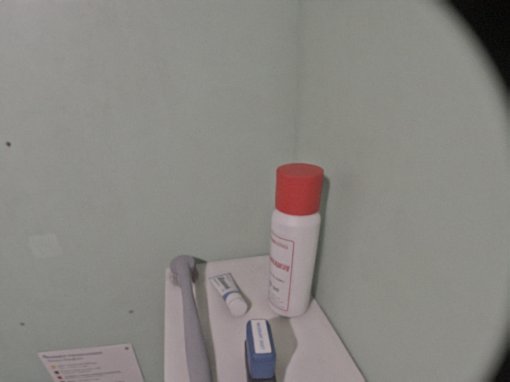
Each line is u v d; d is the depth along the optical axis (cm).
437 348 18.9
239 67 36.4
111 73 34.8
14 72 32.9
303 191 29.0
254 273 46.4
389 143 22.3
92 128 37.6
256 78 37.3
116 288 50.5
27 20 30.4
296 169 30.5
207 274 46.9
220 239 48.4
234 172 43.1
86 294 50.3
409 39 18.0
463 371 16.3
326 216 34.9
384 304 25.2
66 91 35.0
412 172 20.2
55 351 55.9
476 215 15.2
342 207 31.0
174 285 45.0
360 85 24.8
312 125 35.5
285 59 36.6
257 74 37.1
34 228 43.1
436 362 19.0
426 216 19.3
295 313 36.8
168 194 43.4
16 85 33.7
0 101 34.2
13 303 49.3
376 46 21.6
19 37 31.1
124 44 33.4
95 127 37.6
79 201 42.1
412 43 17.8
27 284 47.8
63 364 57.9
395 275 23.4
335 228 33.0
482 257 15.0
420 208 19.8
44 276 47.4
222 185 43.9
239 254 50.4
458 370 16.8
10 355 55.5
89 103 36.1
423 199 19.4
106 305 52.0
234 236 48.5
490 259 14.4
